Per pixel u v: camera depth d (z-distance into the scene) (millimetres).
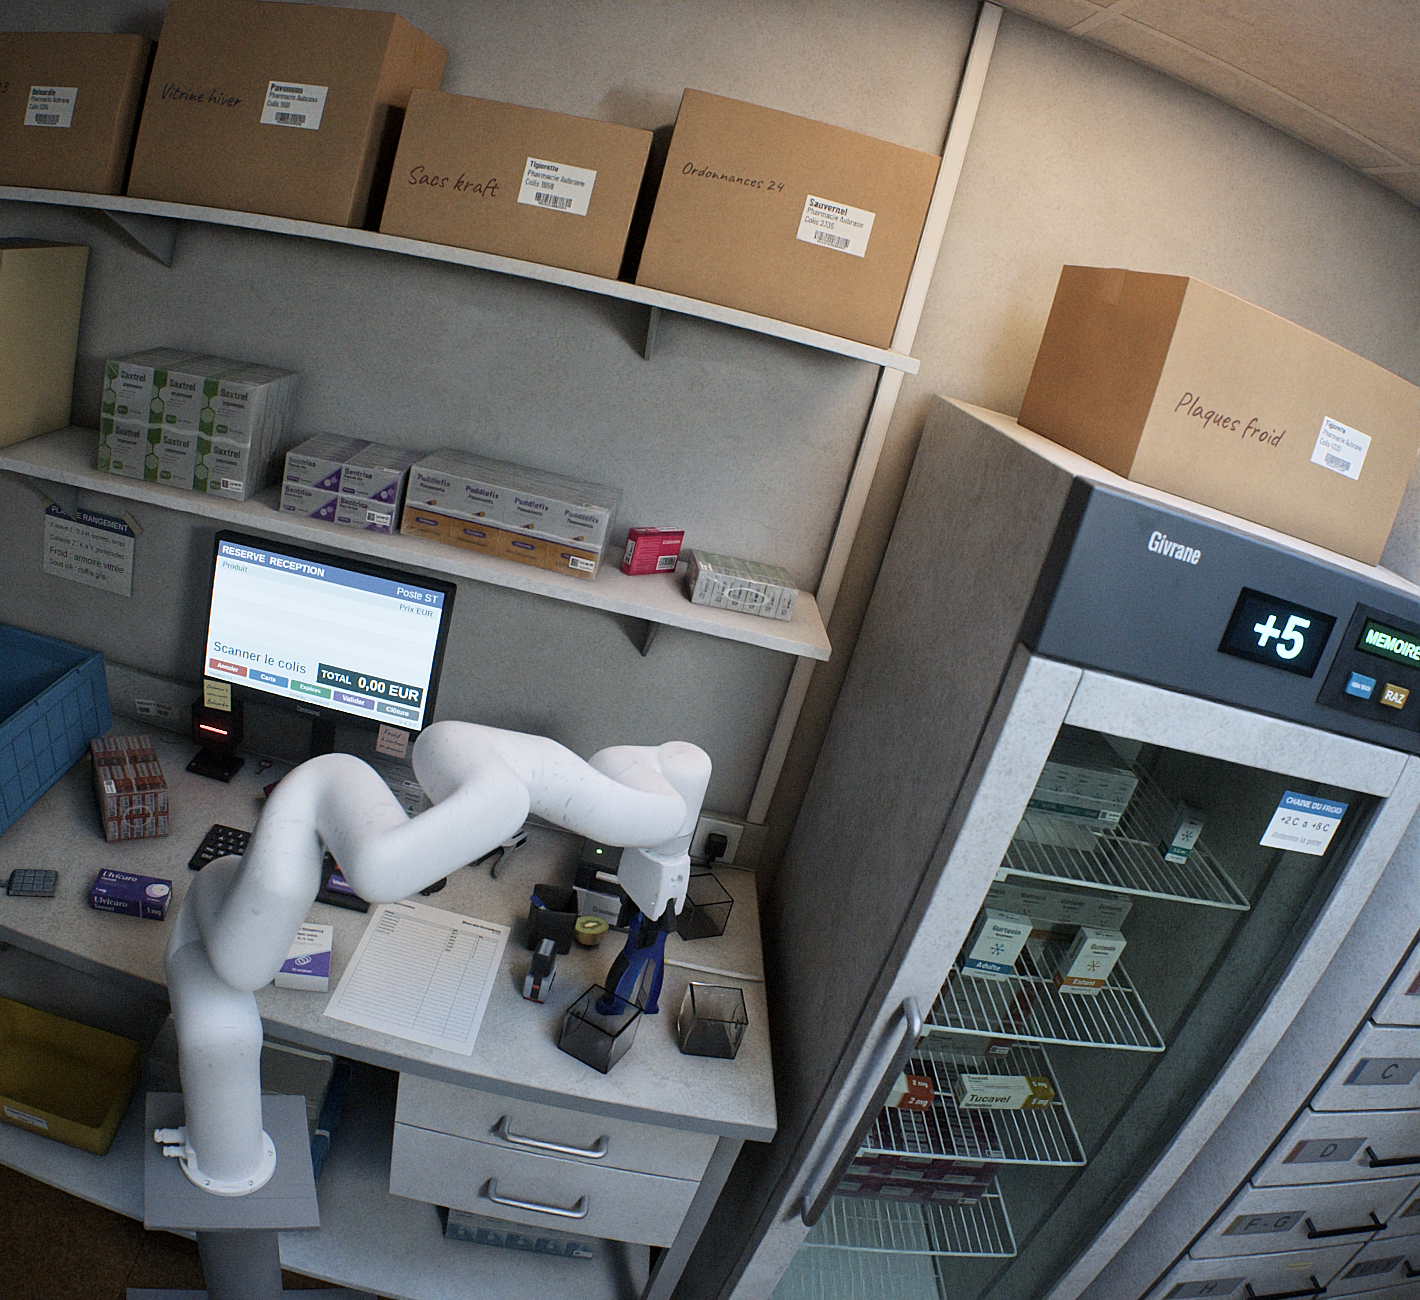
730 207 1194
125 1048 1745
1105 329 1169
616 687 1737
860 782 1446
